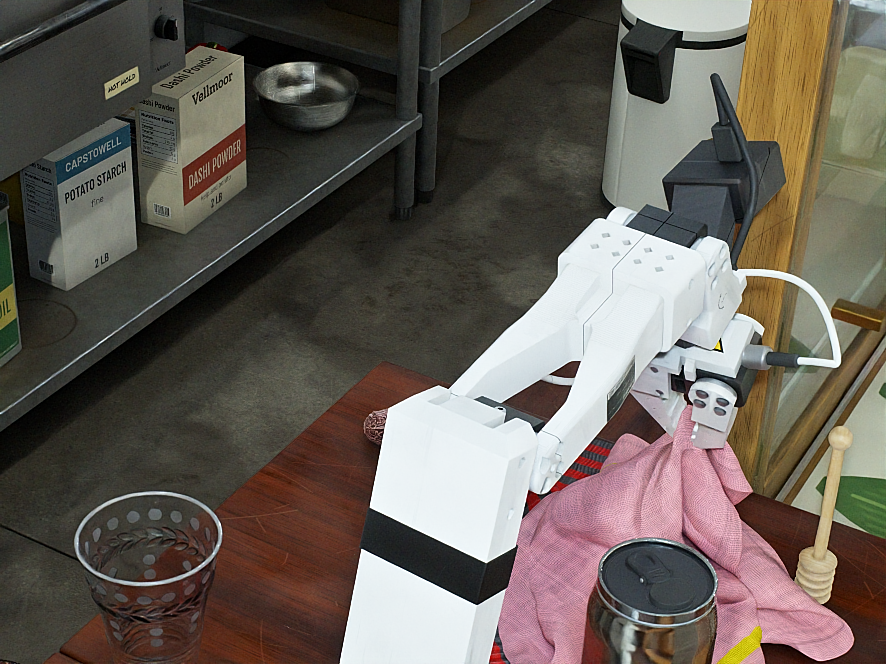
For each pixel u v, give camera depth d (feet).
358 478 3.320
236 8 11.660
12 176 9.468
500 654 2.905
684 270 2.307
